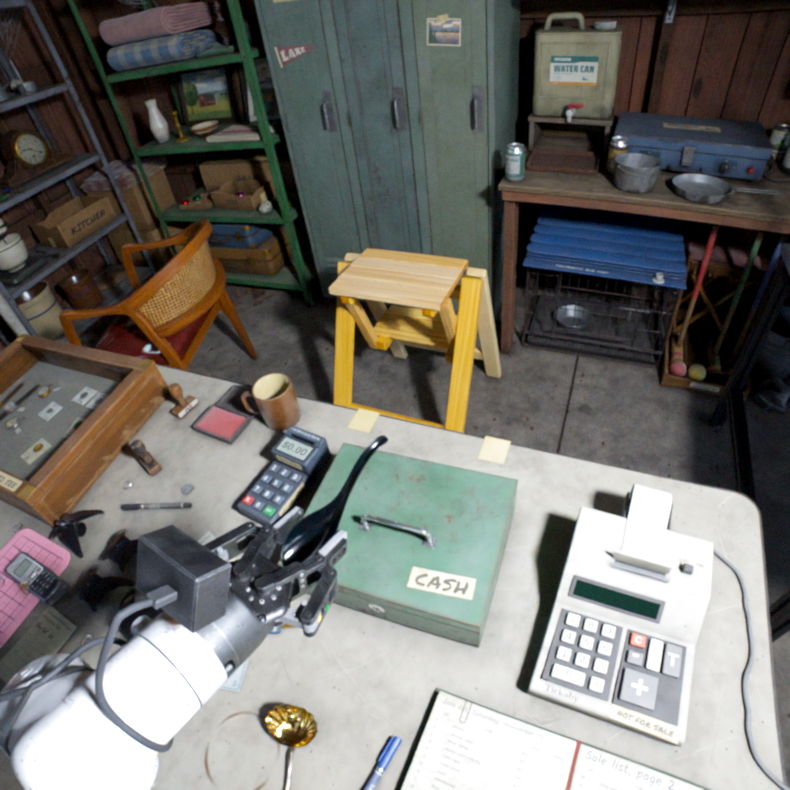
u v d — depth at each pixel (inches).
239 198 95.09
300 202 94.06
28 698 11.44
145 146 92.89
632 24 65.74
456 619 23.97
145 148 91.54
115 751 10.66
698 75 66.90
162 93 103.70
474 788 20.75
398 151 73.15
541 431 74.00
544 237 74.19
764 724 21.30
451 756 21.86
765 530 57.62
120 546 31.24
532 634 26.26
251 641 14.40
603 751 21.49
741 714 21.74
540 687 23.17
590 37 59.61
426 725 23.04
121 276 116.21
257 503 33.02
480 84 61.79
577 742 21.62
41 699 11.56
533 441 72.83
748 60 63.27
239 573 15.97
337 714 24.29
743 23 60.74
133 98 107.23
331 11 61.31
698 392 75.75
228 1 64.71
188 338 74.12
